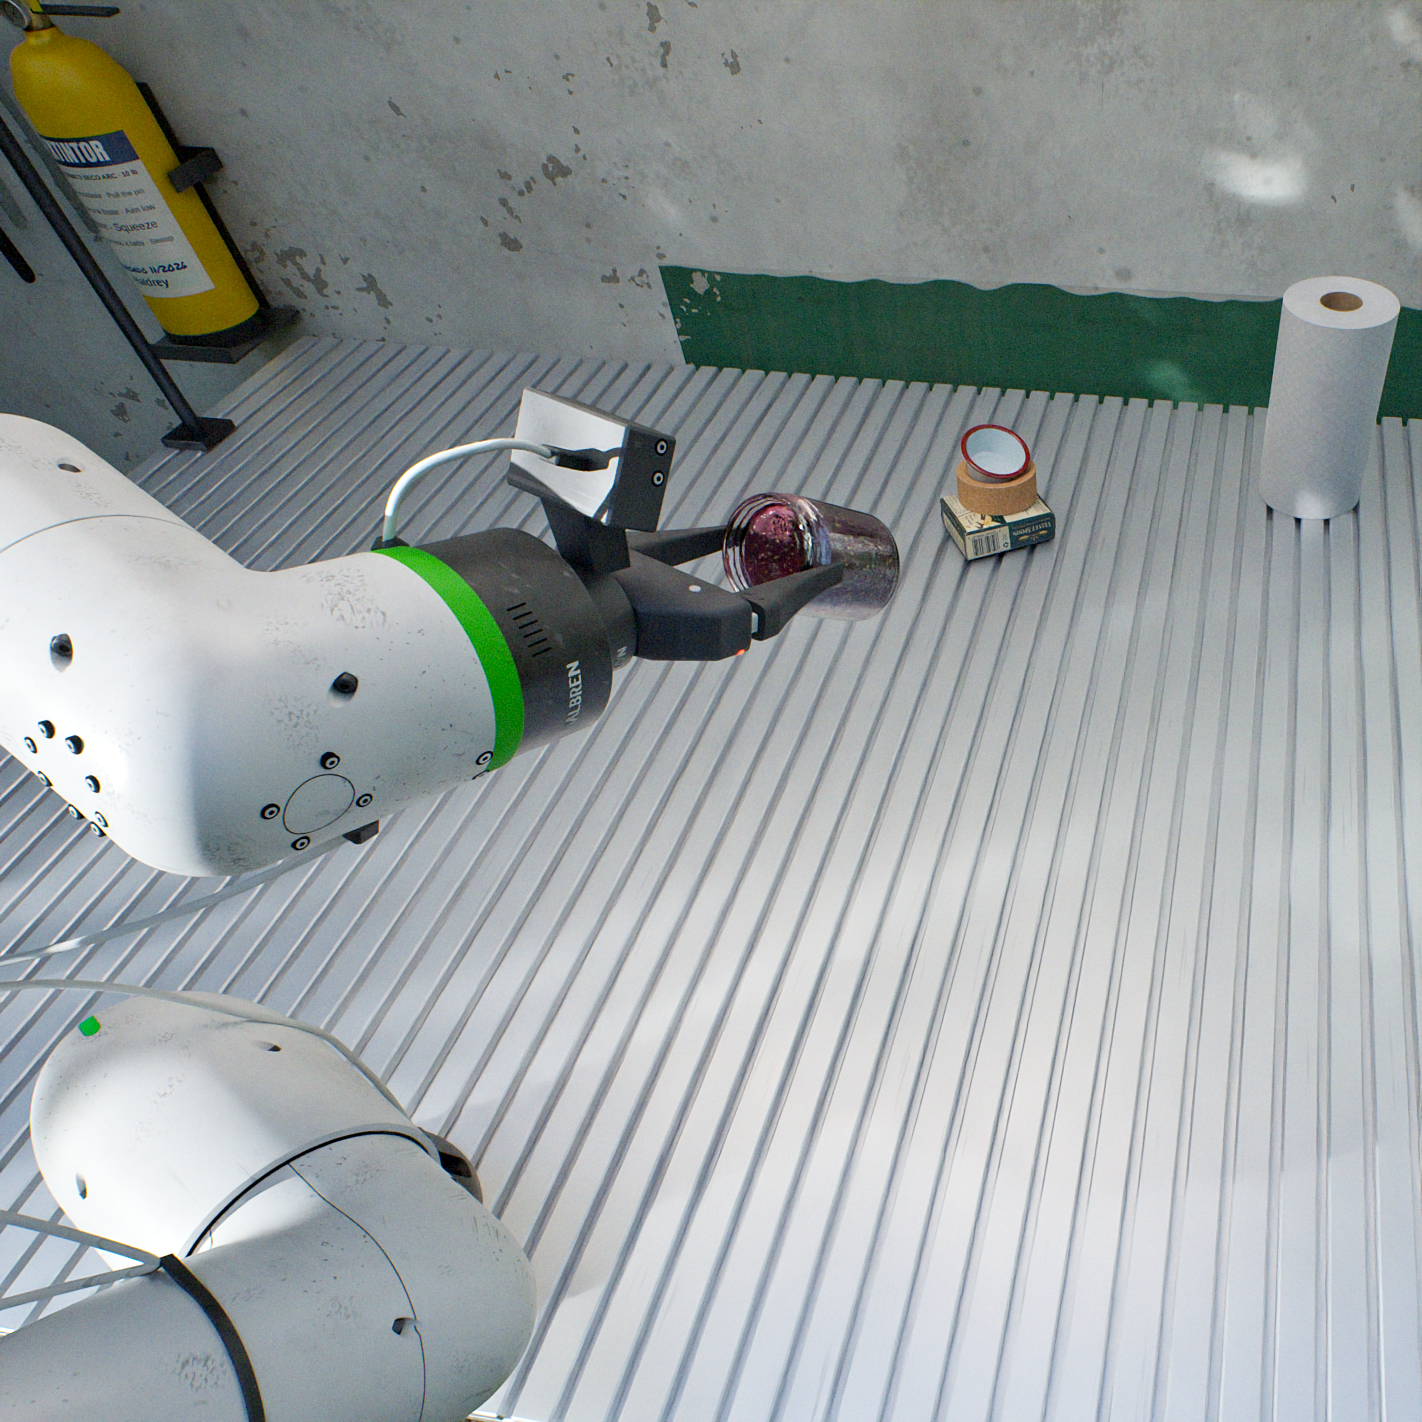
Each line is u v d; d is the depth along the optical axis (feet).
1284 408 4.090
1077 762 3.549
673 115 4.734
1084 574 4.186
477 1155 2.672
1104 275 5.012
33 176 3.959
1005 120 4.591
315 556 4.208
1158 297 5.056
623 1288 2.449
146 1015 1.960
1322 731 3.639
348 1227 1.716
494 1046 2.878
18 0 4.414
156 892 3.161
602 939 3.056
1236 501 4.430
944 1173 2.661
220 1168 1.766
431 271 5.398
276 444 4.707
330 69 4.768
